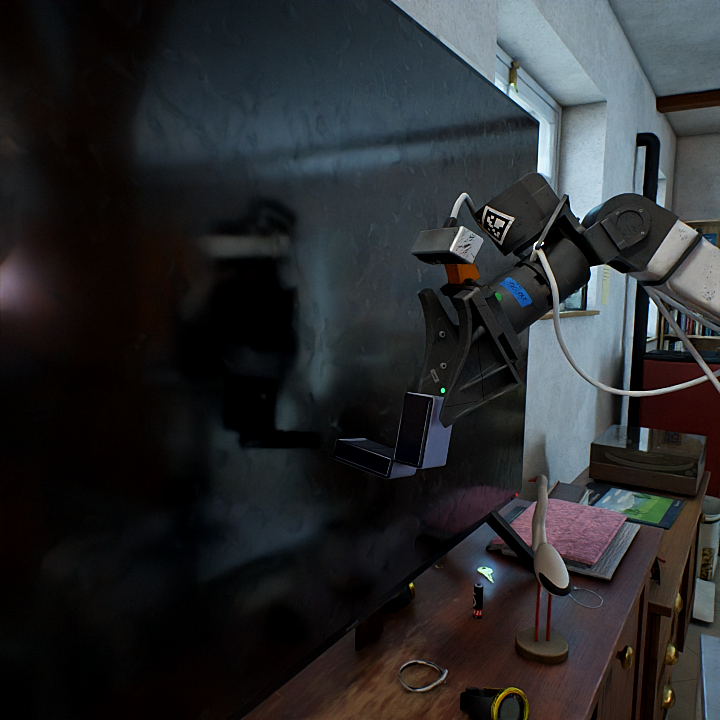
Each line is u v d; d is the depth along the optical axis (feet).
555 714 2.317
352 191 2.126
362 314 2.239
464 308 1.749
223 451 1.695
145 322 1.447
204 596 1.675
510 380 1.861
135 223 1.404
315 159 1.940
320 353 2.040
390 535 2.545
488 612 3.052
